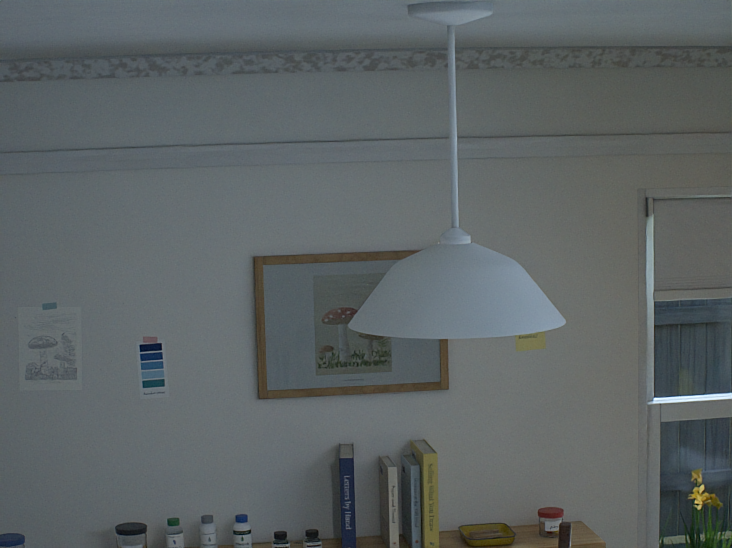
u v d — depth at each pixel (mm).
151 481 3728
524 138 3766
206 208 3682
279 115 3686
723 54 3804
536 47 3715
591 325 3859
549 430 3870
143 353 3693
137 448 3715
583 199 3823
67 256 3642
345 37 3025
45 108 3599
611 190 3832
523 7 2201
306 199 3717
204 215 3683
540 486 3882
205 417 3733
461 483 3849
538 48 3716
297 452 3776
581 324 3855
